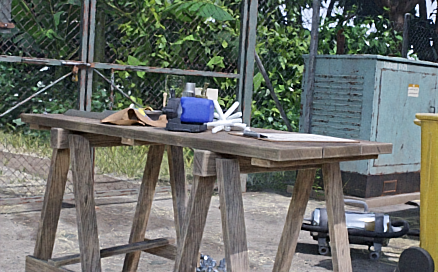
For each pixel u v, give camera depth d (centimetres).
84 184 229.5
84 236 226.7
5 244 371.8
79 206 226.7
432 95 617.2
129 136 204.5
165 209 502.1
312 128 602.3
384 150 204.0
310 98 598.3
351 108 570.9
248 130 194.8
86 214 228.5
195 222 192.7
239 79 582.2
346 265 213.9
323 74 592.6
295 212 224.9
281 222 479.7
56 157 235.1
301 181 221.4
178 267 194.3
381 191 576.7
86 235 227.4
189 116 201.8
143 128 207.0
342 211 216.1
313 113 599.8
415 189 614.1
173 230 432.5
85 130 219.6
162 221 458.3
